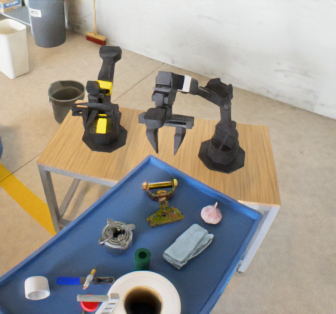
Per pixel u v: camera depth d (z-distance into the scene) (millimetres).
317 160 1859
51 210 1375
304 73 2323
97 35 3678
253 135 1349
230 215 783
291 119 2297
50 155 1268
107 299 430
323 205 1517
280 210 1538
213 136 1252
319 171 1766
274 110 2424
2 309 535
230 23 2635
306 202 1559
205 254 677
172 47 3127
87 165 1219
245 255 1166
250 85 2686
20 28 3012
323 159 1859
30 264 651
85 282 595
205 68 2948
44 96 2695
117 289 523
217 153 1184
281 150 1992
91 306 426
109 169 1199
